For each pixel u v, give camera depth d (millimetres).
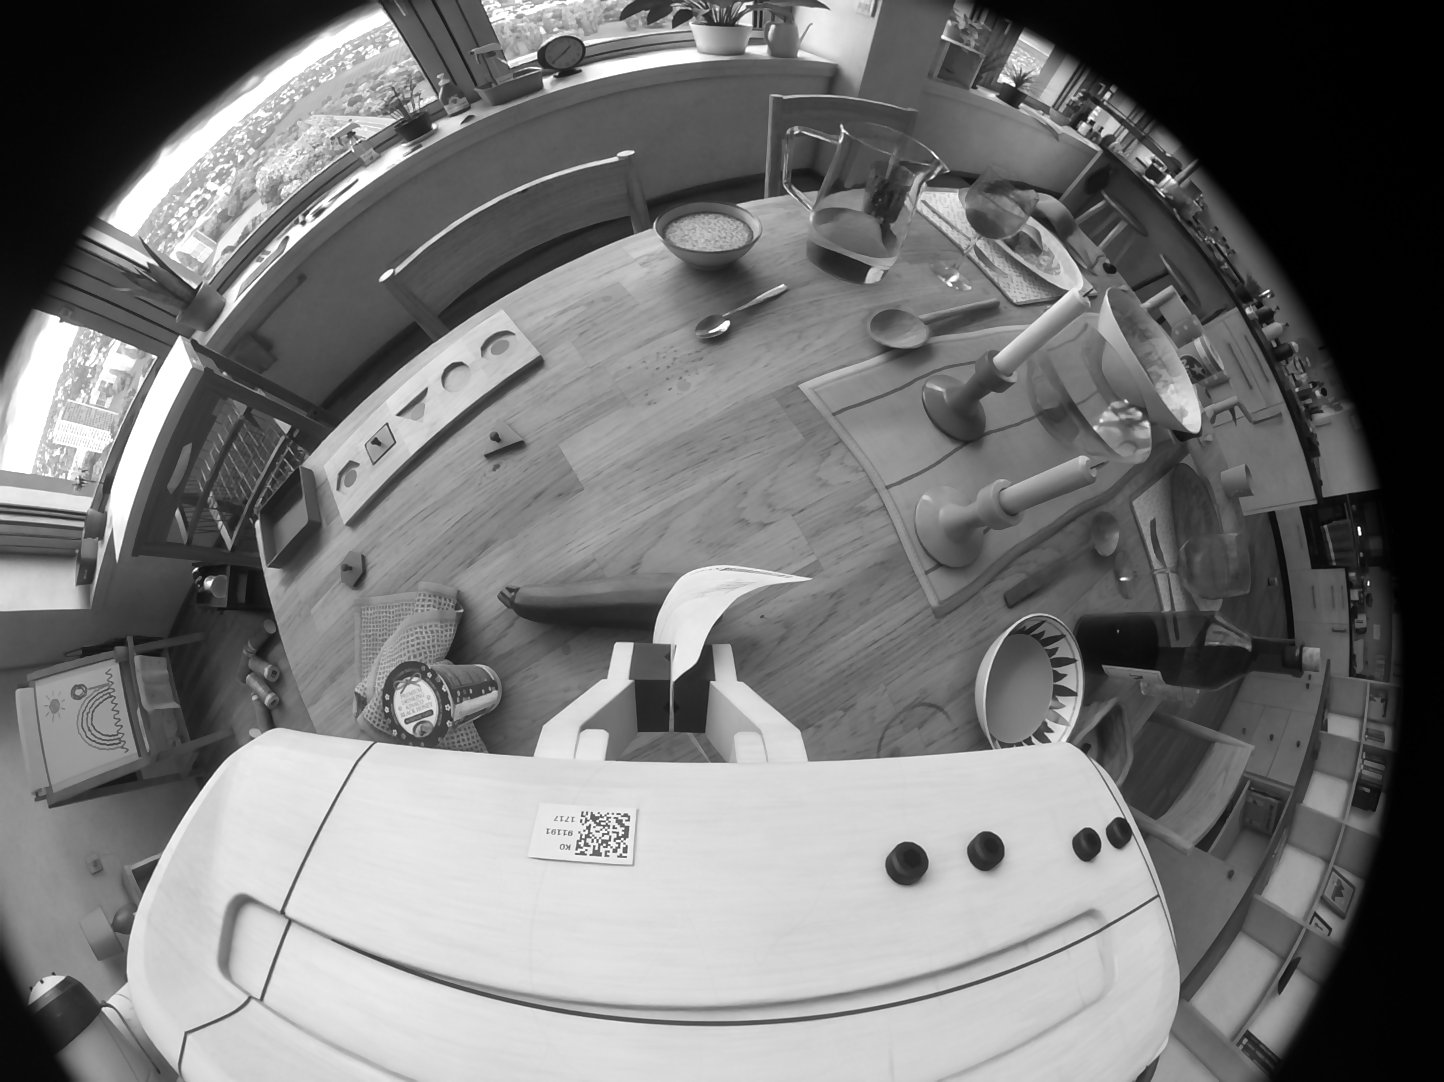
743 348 350
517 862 51
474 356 358
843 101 235
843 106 250
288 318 658
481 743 380
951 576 354
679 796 60
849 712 372
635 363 359
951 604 356
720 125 622
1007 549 346
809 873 50
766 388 353
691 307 349
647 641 379
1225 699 937
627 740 102
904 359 336
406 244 711
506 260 420
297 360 840
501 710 393
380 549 391
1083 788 55
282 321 649
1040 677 324
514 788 60
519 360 356
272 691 1218
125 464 319
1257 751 583
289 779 56
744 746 78
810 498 360
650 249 344
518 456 374
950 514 323
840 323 339
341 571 390
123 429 440
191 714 1330
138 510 340
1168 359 200
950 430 333
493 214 321
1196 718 978
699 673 98
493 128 414
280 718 1254
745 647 374
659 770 65
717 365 354
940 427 336
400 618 391
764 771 65
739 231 295
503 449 371
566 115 459
